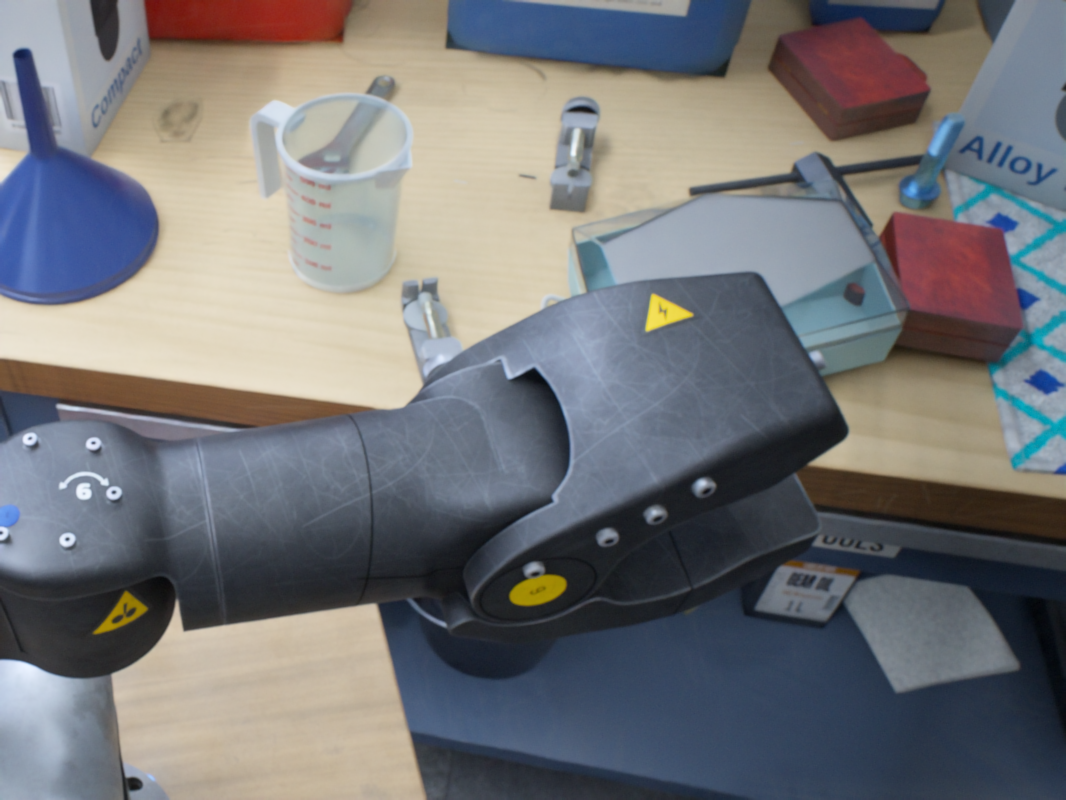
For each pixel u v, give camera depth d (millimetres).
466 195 933
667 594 399
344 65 1047
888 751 1344
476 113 990
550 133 965
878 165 882
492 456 377
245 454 388
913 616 1421
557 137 962
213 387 849
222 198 962
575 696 1423
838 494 770
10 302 918
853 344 757
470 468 376
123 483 382
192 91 1048
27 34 922
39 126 860
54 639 396
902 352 799
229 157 991
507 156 955
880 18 979
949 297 767
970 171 876
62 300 906
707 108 963
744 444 344
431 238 910
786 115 948
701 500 355
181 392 863
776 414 346
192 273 915
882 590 1445
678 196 908
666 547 408
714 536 403
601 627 409
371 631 707
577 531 359
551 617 401
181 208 960
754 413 348
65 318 902
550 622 403
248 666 702
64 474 385
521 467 373
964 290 771
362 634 706
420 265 894
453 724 1418
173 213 958
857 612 1432
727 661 1428
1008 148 847
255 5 1035
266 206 951
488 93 1003
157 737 682
